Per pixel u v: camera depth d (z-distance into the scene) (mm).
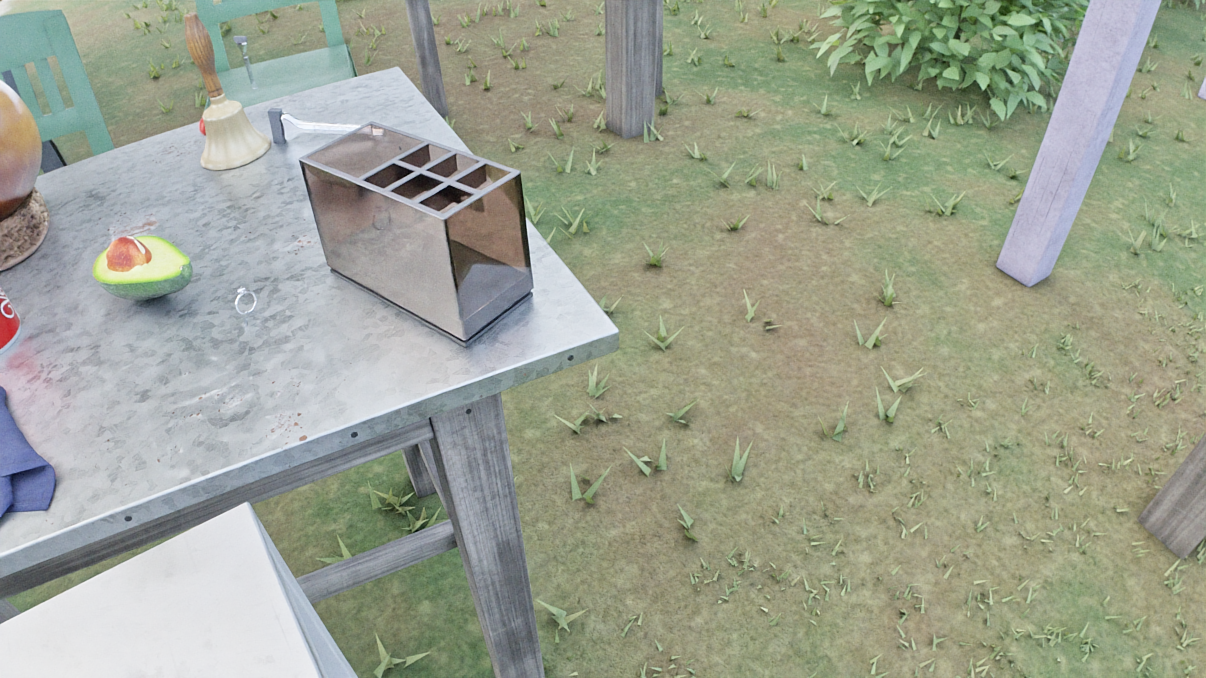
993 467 1325
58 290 609
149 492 443
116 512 435
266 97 1625
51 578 513
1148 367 1491
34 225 659
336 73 1708
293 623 389
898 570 1190
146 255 562
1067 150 1444
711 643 1125
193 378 514
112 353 540
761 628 1137
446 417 580
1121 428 1372
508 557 753
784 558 1221
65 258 646
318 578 1049
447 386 494
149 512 447
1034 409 1420
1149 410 1402
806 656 1100
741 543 1246
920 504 1278
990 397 1448
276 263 607
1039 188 1549
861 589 1171
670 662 1108
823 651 1103
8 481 445
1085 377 1477
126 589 406
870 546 1226
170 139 812
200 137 806
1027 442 1361
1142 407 1409
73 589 406
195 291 588
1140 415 1394
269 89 1675
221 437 472
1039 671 1047
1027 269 1673
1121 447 1339
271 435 471
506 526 714
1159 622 1078
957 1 2134
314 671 370
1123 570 1152
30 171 634
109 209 705
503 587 788
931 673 1063
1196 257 1787
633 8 1964
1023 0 2092
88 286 608
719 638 1130
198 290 589
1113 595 1122
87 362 535
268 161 743
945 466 1333
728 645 1121
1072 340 1560
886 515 1267
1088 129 1378
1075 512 1242
